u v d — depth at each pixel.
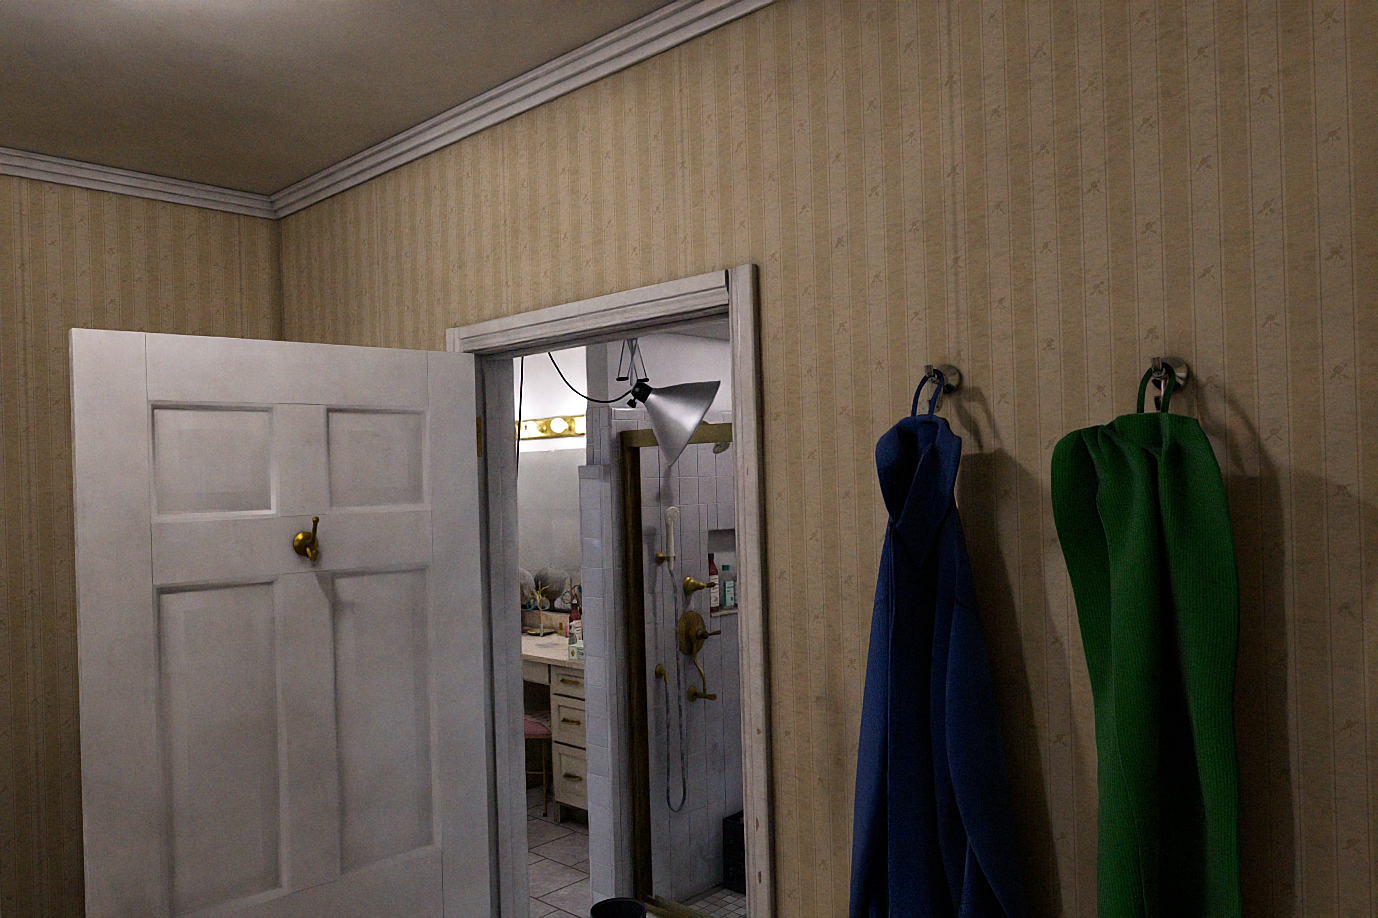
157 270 2.629
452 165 2.264
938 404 1.411
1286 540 1.144
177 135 2.310
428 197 2.334
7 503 2.376
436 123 2.243
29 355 2.415
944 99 1.427
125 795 1.743
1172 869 1.220
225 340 1.864
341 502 2.010
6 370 2.380
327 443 1.989
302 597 1.948
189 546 1.818
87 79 1.983
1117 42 1.261
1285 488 1.144
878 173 1.503
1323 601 1.121
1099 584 1.228
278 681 1.921
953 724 1.292
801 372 1.609
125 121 2.214
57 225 2.464
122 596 1.746
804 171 1.596
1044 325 1.333
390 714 2.062
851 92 1.533
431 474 2.128
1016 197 1.356
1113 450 1.196
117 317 2.557
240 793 1.869
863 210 1.523
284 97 2.104
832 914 1.588
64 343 2.469
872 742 1.353
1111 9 1.266
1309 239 1.123
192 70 1.955
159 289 2.631
